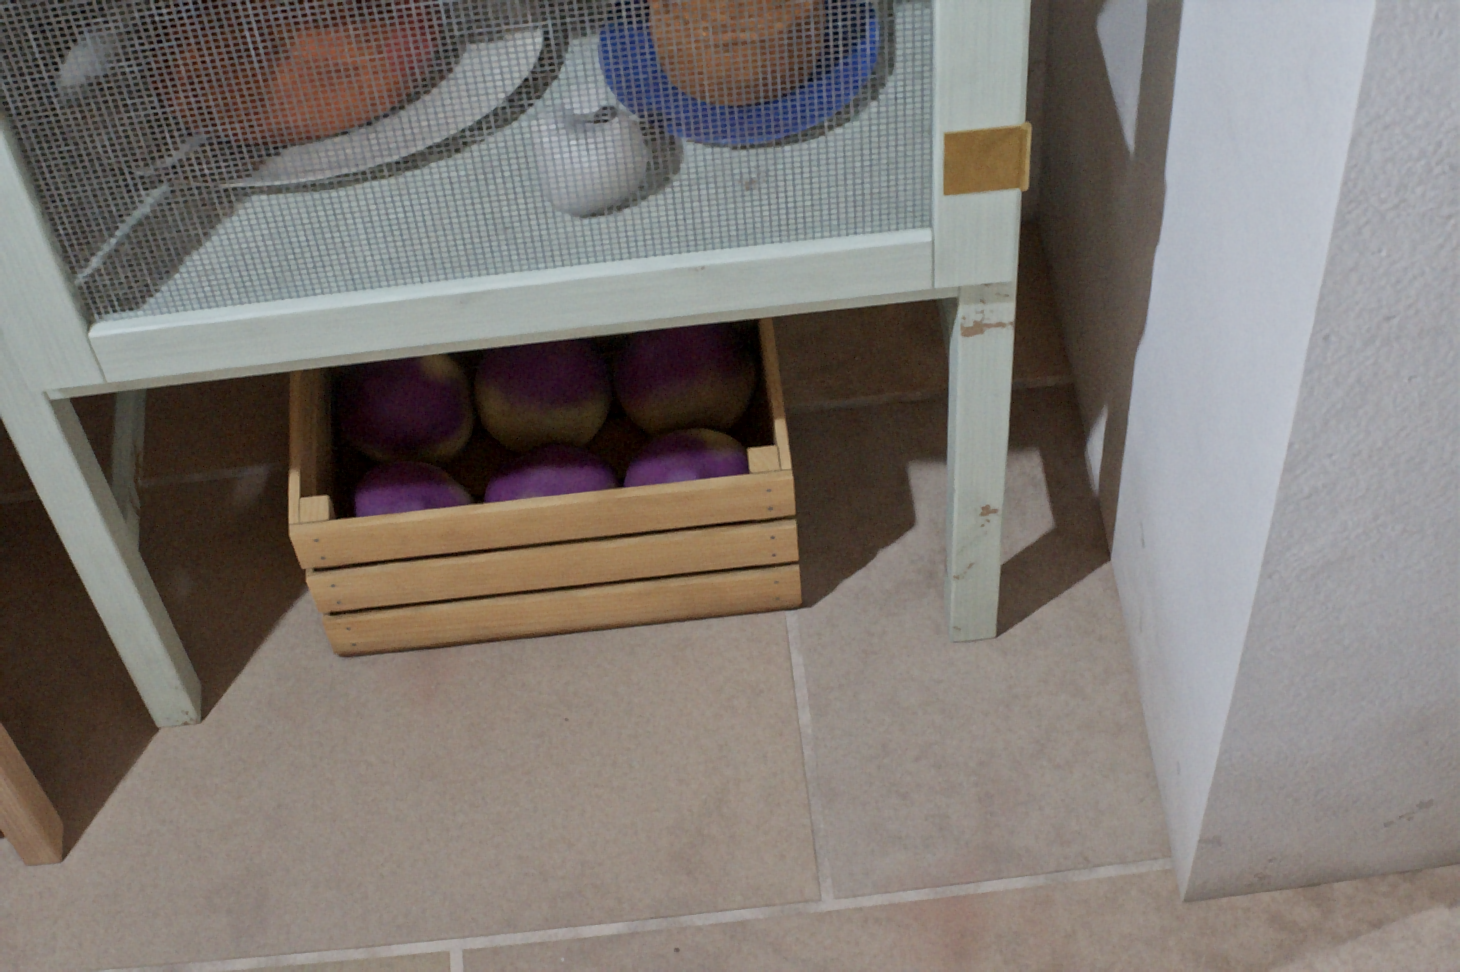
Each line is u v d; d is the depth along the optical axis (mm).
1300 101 1303
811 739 2073
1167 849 1994
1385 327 1351
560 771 2066
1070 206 2152
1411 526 1526
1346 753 1776
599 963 1965
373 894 2010
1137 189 1821
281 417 2290
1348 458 1455
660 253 1643
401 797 2059
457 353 2265
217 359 1668
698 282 1652
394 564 2023
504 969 1966
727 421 2174
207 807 2063
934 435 2238
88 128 1741
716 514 1998
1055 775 2038
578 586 2152
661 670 2116
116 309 1674
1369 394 1403
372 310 1642
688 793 2048
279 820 2052
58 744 2104
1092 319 2106
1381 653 1657
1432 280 1319
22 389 1704
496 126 1748
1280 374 1430
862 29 1761
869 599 2144
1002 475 1911
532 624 2109
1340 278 1311
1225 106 1489
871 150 1715
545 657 2129
